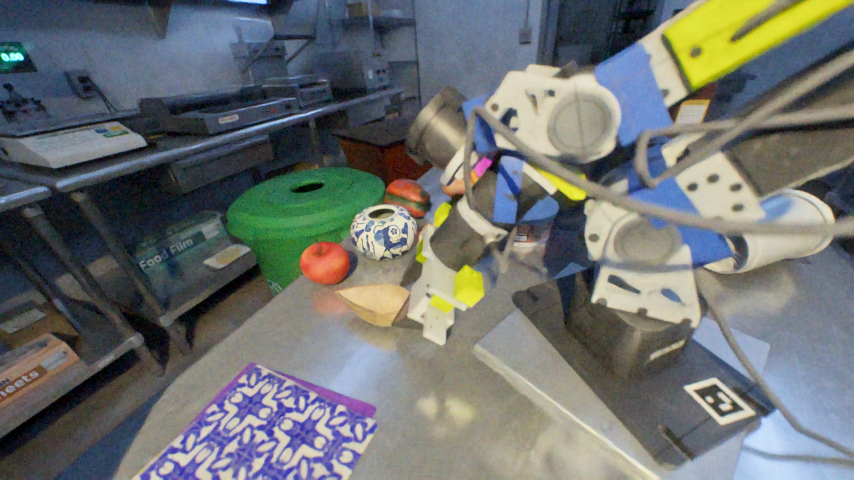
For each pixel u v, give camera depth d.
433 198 0.705
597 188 0.160
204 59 2.012
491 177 0.284
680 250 0.227
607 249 0.251
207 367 0.352
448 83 3.636
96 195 1.649
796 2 0.152
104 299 1.179
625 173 0.254
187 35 1.905
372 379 0.327
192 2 1.900
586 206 0.256
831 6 0.148
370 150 1.714
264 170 2.541
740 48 0.167
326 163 3.175
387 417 0.292
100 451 0.281
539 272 0.460
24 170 1.132
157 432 0.292
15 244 1.426
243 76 2.080
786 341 0.336
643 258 0.239
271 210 1.070
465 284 0.286
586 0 6.661
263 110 1.650
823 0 0.148
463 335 0.369
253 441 0.277
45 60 1.419
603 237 0.254
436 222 0.372
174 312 1.408
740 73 2.549
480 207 0.291
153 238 1.692
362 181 1.257
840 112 0.156
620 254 0.245
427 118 0.276
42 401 1.067
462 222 0.300
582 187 0.165
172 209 1.985
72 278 1.617
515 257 0.496
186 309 1.453
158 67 1.801
